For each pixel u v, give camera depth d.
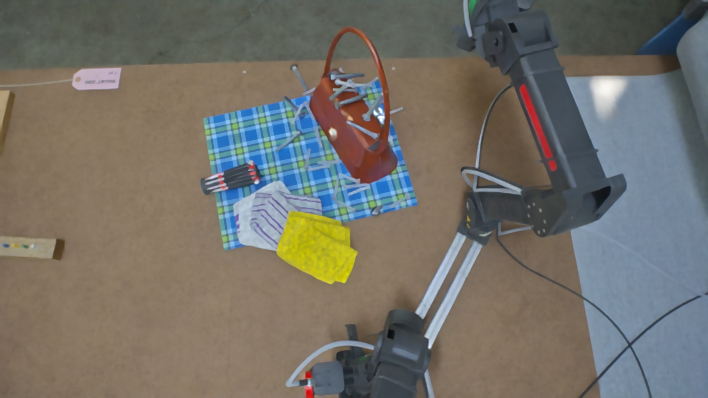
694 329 0.947
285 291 0.973
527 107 0.612
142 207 1.034
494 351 0.934
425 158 1.076
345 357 0.766
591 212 0.615
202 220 1.025
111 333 0.943
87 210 1.032
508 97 1.131
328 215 1.026
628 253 1.001
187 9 2.331
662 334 0.943
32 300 0.965
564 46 2.261
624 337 0.937
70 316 0.954
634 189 1.050
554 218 0.589
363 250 1.003
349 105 0.985
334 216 1.025
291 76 1.149
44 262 0.992
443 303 0.946
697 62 0.962
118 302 0.964
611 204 0.593
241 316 0.956
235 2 2.345
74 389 0.907
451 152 1.081
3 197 1.042
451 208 1.035
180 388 0.909
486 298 0.969
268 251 1.002
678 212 1.032
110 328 0.947
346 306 0.963
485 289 0.975
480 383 0.913
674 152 1.080
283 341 0.940
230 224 1.018
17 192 1.046
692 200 1.038
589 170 0.565
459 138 1.093
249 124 1.101
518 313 0.959
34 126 1.102
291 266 0.991
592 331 0.946
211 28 2.291
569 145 0.571
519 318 0.956
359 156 0.986
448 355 0.931
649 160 1.075
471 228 0.917
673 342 0.938
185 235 1.013
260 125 1.100
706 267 0.989
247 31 2.285
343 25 2.298
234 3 2.343
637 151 1.082
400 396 0.562
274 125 1.100
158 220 1.024
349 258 0.975
